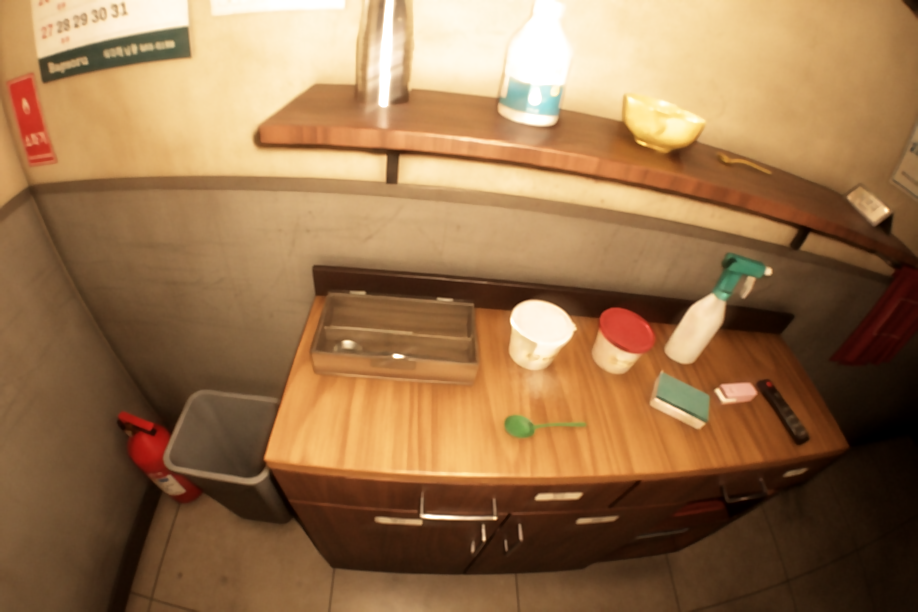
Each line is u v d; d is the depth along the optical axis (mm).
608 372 725
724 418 665
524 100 433
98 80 482
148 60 473
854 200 562
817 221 435
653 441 618
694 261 766
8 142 500
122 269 765
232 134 584
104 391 923
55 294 722
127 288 804
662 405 655
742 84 510
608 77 529
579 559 1001
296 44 494
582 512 691
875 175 579
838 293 822
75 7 377
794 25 420
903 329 799
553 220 709
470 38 498
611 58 508
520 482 570
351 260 769
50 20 376
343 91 500
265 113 564
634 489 623
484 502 629
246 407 1042
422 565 985
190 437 963
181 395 1108
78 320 812
